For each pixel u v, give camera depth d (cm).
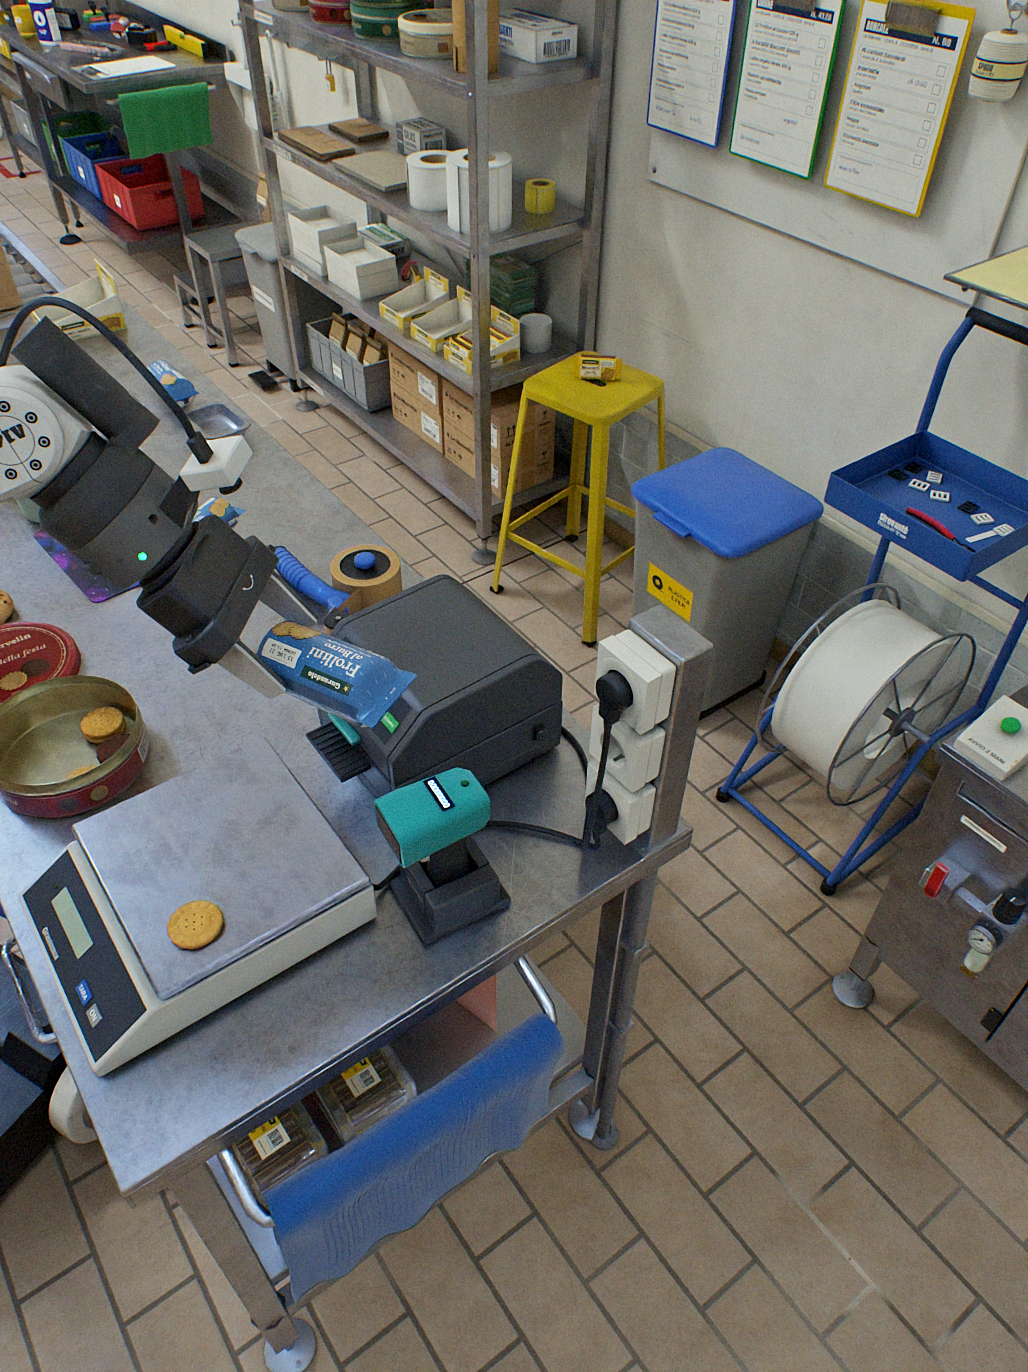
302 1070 95.2
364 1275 158.9
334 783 121.6
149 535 68.3
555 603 283.9
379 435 321.5
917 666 189.5
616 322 264.5
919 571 215.9
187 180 414.7
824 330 211.1
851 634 192.8
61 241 484.6
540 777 122.5
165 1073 94.9
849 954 201.8
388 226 340.7
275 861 102.3
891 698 191.0
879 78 174.1
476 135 217.3
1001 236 172.8
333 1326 153.7
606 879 111.5
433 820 95.0
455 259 315.2
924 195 176.2
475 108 213.6
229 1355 150.8
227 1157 95.5
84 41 400.9
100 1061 92.7
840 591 237.2
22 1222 164.2
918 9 162.9
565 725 129.0
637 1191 168.4
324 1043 97.2
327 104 340.7
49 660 134.9
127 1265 159.7
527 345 274.6
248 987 99.7
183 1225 164.0
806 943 203.6
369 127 304.0
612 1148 173.5
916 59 167.5
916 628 194.0
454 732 110.5
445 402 297.3
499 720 114.4
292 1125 141.0
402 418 324.9
